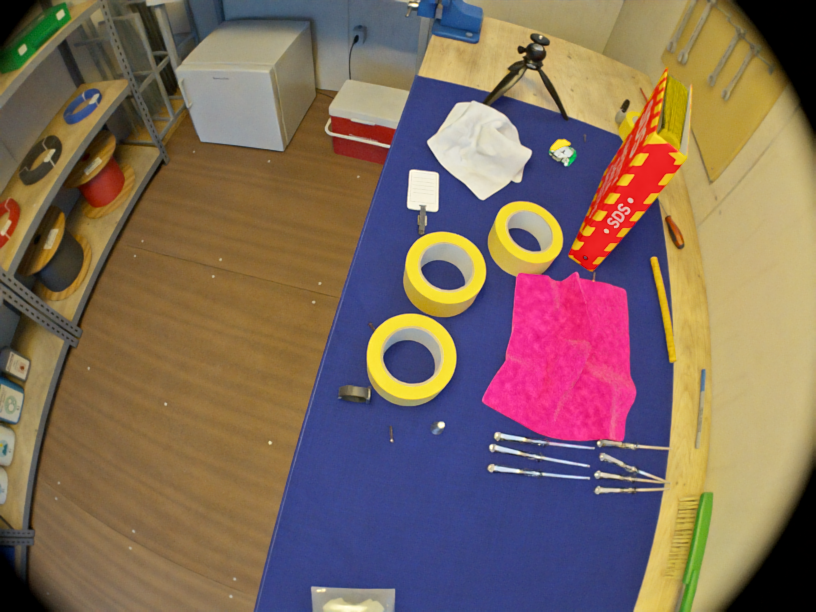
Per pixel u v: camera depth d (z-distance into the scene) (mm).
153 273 1621
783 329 422
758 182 515
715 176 662
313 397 572
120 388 1411
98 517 1182
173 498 1263
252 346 1519
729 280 605
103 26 1332
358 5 1575
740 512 397
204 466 1325
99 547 1126
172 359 1478
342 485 525
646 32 996
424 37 1240
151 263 1639
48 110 1241
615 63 997
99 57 1423
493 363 603
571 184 754
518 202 662
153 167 1759
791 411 360
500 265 664
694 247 720
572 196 741
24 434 1179
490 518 511
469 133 728
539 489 528
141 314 1543
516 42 973
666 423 567
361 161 1895
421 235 685
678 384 597
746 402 484
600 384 565
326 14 1647
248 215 1751
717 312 633
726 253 624
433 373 594
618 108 888
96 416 1353
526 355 604
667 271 688
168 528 1211
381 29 1685
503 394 580
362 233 681
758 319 497
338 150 1875
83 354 1452
